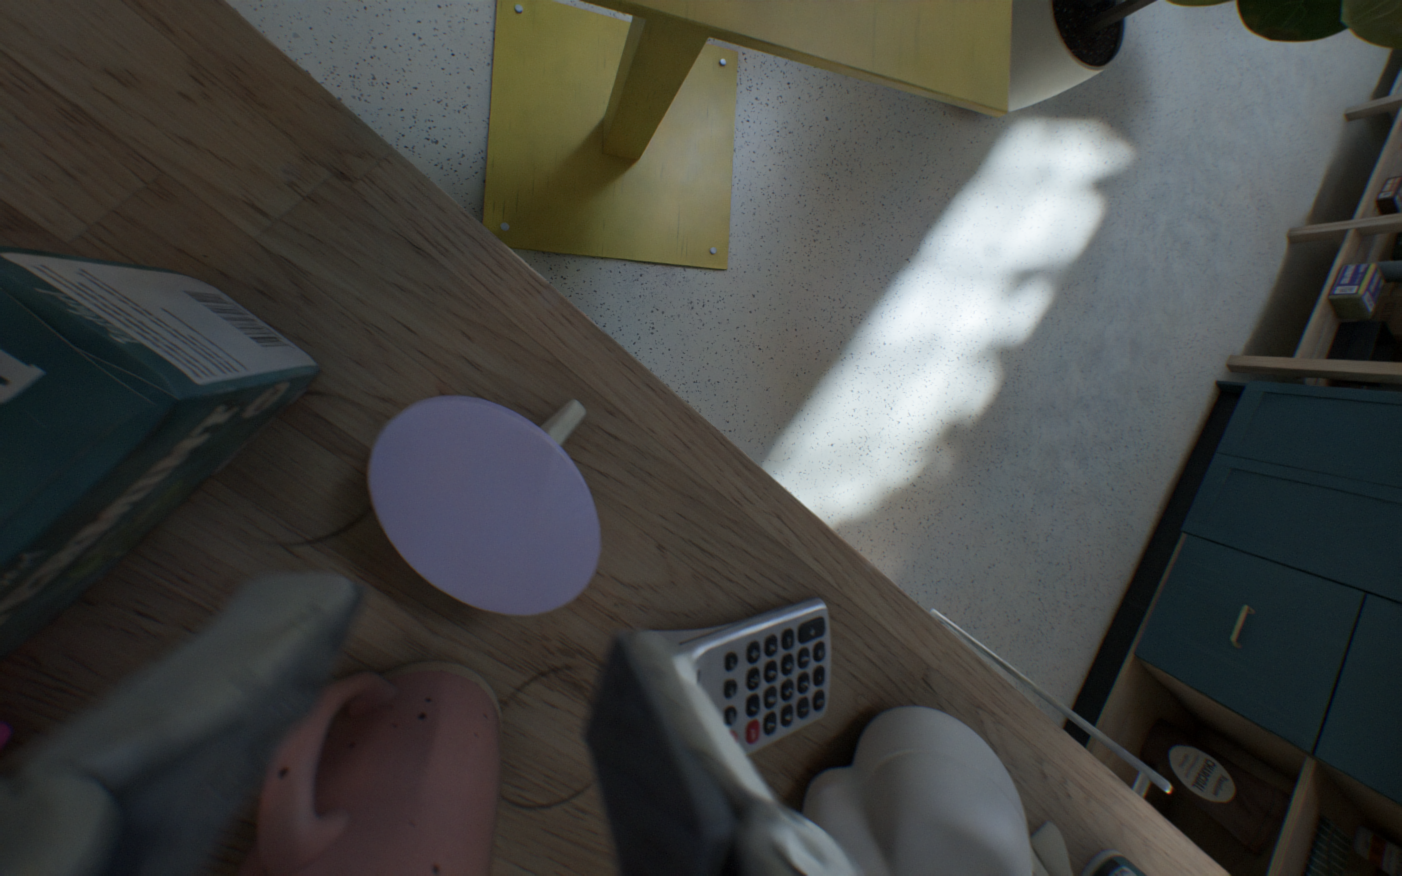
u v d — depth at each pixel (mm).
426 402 152
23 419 107
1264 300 2149
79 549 130
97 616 167
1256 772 1584
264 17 915
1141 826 364
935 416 1477
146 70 173
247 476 181
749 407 1258
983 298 1554
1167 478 1883
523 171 1060
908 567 1433
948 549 1488
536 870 215
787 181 1307
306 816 122
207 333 145
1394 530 1380
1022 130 1627
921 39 397
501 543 160
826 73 1355
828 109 1356
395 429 149
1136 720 1611
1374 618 1300
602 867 225
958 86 410
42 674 162
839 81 1370
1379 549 1376
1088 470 1721
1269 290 2165
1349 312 1919
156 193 173
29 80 163
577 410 213
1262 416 1791
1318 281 2323
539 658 216
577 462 223
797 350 1311
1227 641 1466
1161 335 1882
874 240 1406
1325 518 1495
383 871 122
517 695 213
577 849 221
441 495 154
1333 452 1584
